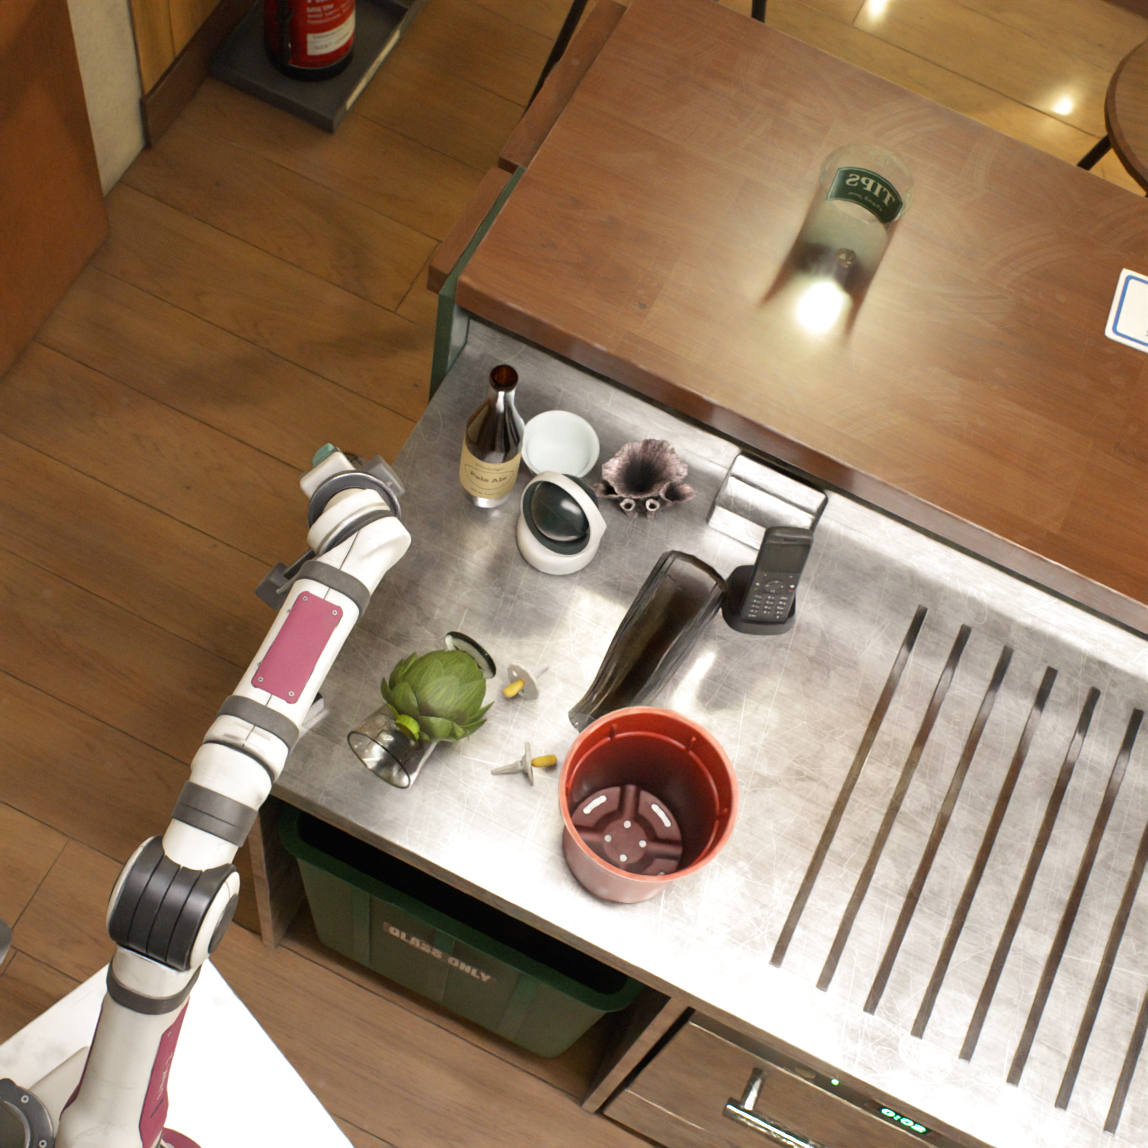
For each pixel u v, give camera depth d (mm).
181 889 1095
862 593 1885
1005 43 3474
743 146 1890
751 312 1798
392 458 2901
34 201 2698
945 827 1779
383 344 2993
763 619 1831
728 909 1716
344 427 2915
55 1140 1220
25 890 2524
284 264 3036
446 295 1813
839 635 1860
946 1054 1683
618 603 1843
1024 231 1889
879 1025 1686
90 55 2765
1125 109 2422
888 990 1702
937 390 1786
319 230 3076
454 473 1884
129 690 2672
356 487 1318
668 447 1821
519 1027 2319
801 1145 1854
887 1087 1662
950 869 1763
